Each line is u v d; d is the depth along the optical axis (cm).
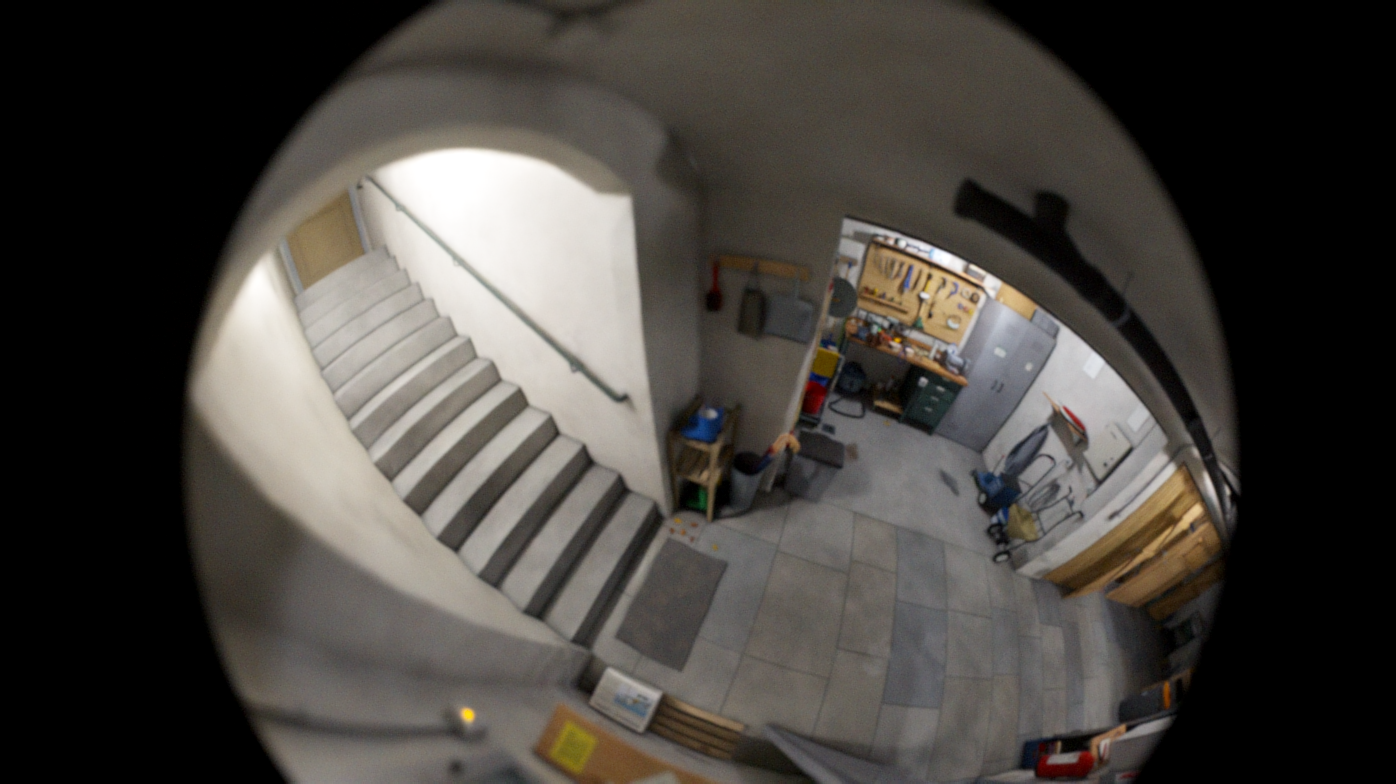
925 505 217.0
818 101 30.3
